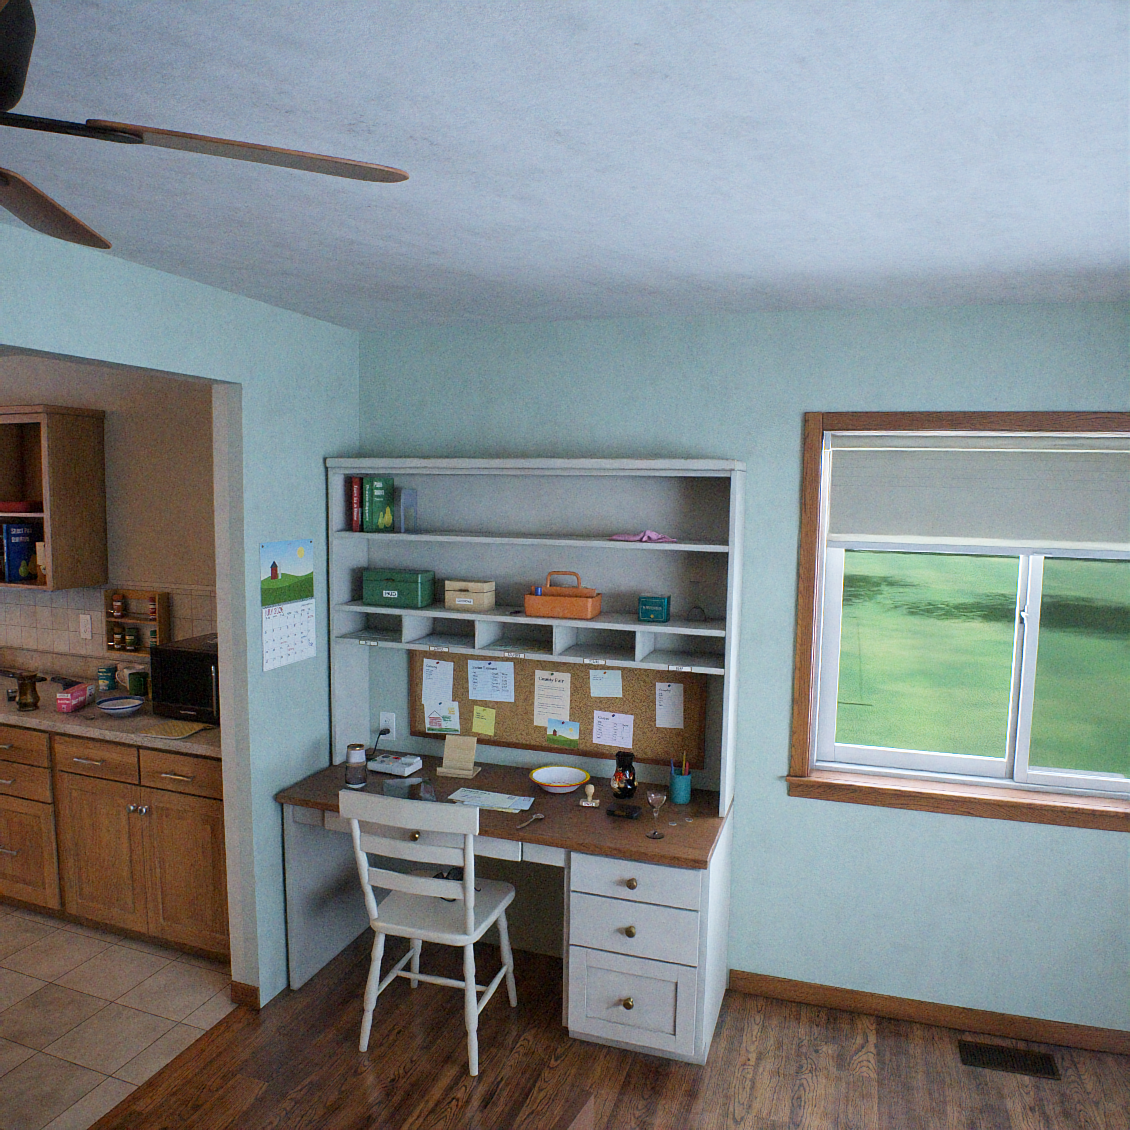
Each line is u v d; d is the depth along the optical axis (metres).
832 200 1.733
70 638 3.987
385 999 3.015
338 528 3.219
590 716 3.180
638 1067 2.671
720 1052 2.747
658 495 3.030
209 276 2.444
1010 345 2.637
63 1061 2.600
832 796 2.924
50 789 3.310
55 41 1.102
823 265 2.246
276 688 2.969
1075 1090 2.529
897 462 2.806
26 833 3.371
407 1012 2.942
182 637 3.765
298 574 3.057
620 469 2.820
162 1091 2.492
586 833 2.667
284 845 3.043
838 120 1.348
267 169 1.599
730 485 2.947
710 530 2.983
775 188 1.673
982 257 2.115
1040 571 2.756
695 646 3.036
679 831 2.691
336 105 1.322
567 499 3.139
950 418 2.698
